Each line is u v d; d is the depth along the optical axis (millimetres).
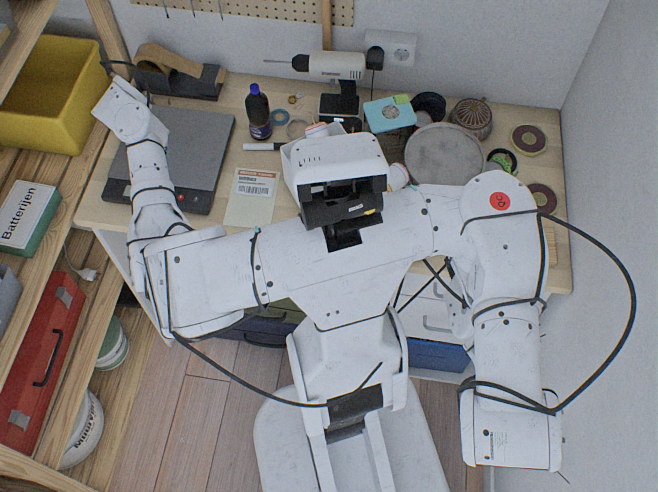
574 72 1479
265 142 1534
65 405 1594
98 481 1854
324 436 1510
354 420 1414
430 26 1434
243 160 1505
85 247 1841
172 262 809
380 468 1520
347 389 1100
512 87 1551
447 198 824
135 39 1622
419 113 1425
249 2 1445
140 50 1543
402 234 808
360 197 763
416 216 812
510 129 1551
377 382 1116
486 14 1381
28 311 1320
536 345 739
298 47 1554
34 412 1522
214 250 802
